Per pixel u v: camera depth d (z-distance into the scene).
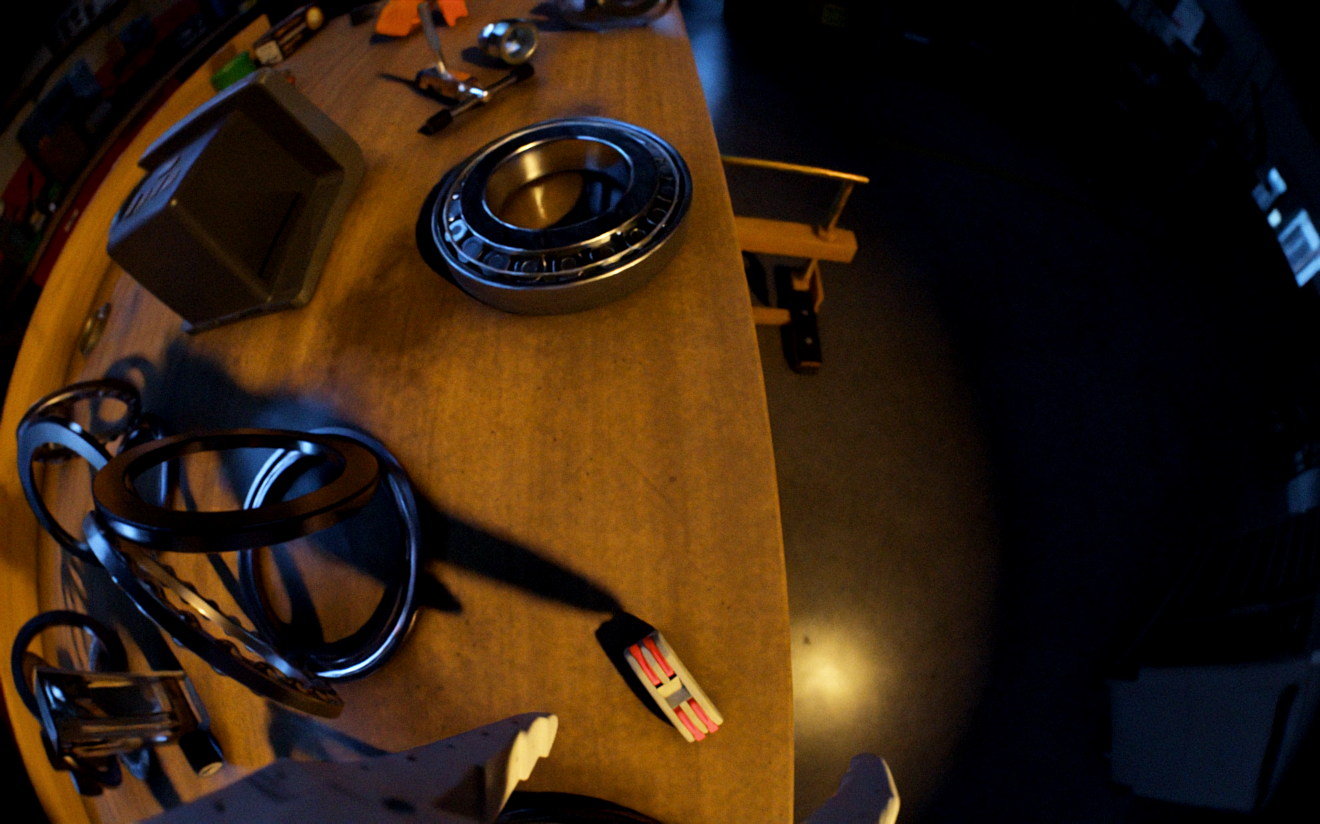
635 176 0.174
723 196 0.203
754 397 0.167
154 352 0.173
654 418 0.163
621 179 0.197
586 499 0.153
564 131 0.186
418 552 0.138
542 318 0.177
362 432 0.159
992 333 1.204
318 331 0.175
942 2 1.485
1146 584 0.892
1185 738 0.317
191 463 0.149
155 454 0.085
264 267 0.174
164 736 0.073
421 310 0.178
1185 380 1.215
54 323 0.139
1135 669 0.592
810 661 0.887
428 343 0.173
